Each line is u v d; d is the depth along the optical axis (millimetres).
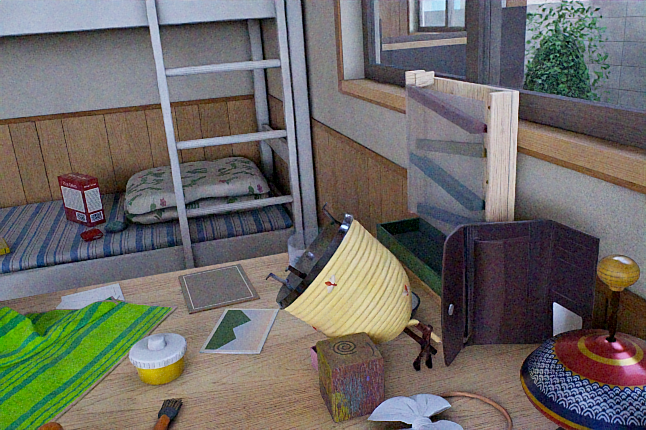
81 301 1050
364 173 1776
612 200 786
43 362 863
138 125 3081
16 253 2293
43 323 973
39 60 2867
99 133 3039
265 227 2452
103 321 969
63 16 1973
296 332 906
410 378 772
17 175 2990
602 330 618
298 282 735
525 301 807
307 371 804
